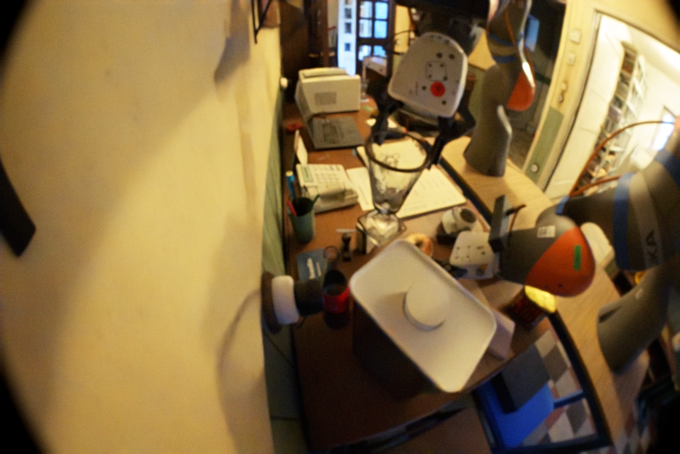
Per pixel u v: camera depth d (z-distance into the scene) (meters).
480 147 0.842
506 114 3.255
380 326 0.207
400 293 0.229
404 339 0.194
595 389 0.223
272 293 0.279
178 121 0.109
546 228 0.296
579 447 0.190
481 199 0.740
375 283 0.239
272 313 0.266
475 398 0.828
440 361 0.176
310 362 0.382
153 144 0.083
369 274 0.247
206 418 0.078
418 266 0.253
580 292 0.232
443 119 0.256
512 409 0.596
